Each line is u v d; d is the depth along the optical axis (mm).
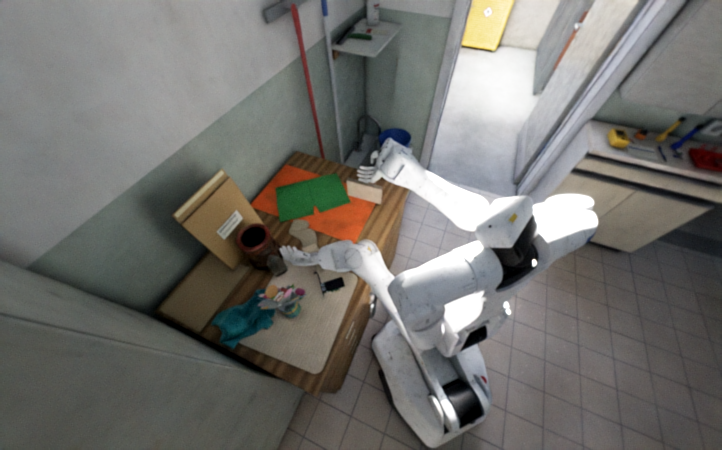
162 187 835
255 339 885
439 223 2221
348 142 2148
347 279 1011
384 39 1481
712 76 1199
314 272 1008
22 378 272
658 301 1842
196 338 954
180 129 828
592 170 1586
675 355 1643
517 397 1511
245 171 1156
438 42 1660
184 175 892
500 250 500
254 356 859
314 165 1386
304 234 1130
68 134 594
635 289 1894
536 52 4164
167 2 687
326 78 1522
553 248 535
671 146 1486
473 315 695
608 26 1583
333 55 1483
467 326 732
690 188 1454
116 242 762
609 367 1602
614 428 1432
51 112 559
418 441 1395
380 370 1461
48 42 524
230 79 936
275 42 1074
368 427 1428
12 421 276
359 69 1892
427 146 2279
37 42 511
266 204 1226
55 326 300
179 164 862
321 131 1671
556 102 2050
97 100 621
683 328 1738
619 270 1979
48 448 318
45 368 288
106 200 705
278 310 941
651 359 1629
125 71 653
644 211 1660
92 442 369
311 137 1581
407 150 819
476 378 1185
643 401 1503
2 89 491
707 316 1784
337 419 1447
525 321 1757
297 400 1394
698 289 1895
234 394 715
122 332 435
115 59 627
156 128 762
